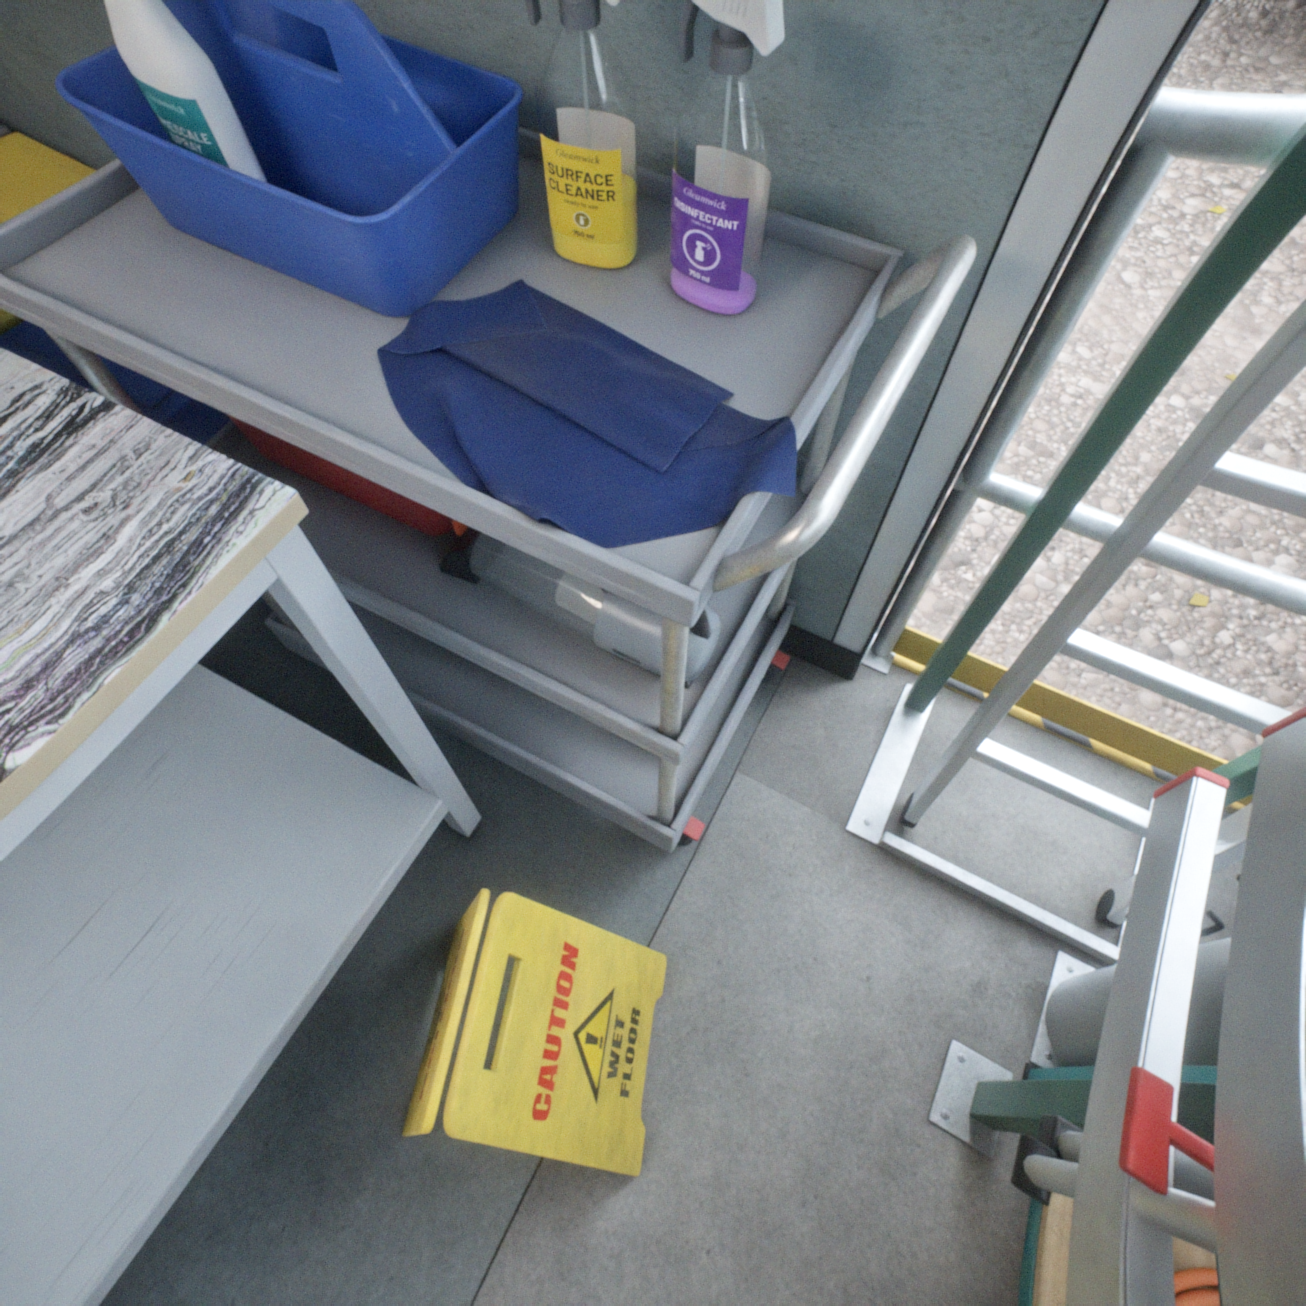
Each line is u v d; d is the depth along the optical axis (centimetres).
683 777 128.4
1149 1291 61.6
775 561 59.3
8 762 54.6
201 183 78.3
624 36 83.7
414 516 105.3
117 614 60.3
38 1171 102.0
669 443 72.6
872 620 140.8
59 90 78.4
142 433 69.2
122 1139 102.7
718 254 76.3
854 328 77.4
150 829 121.3
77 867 118.7
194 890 116.9
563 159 76.5
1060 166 73.8
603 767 129.3
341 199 87.9
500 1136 78.8
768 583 102.3
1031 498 113.8
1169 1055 68.1
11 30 134.2
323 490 113.1
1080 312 90.8
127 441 68.7
